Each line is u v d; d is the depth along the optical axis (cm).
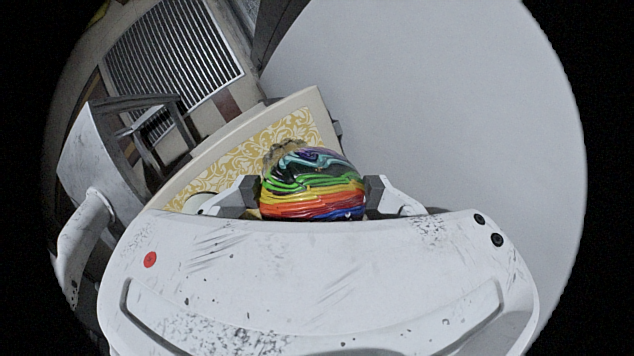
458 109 5.5
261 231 5.0
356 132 18.0
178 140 68.7
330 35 10.2
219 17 44.2
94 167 11.8
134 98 23.3
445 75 5.0
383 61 8.1
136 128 43.5
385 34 6.3
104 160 13.5
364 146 18.2
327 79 16.0
